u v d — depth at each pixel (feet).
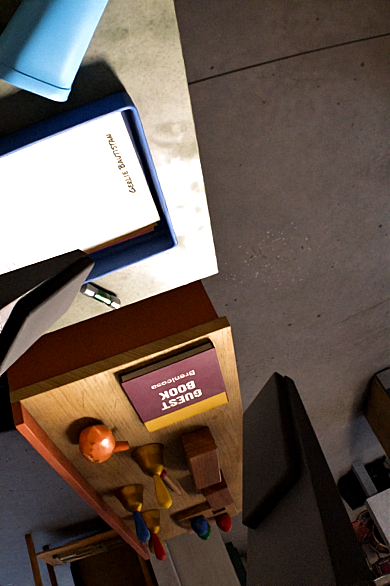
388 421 10.567
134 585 11.276
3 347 0.213
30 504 9.805
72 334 2.851
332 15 4.775
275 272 7.215
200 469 3.476
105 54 1.425
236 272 6.952
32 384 2.667
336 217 6.843
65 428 2.922
